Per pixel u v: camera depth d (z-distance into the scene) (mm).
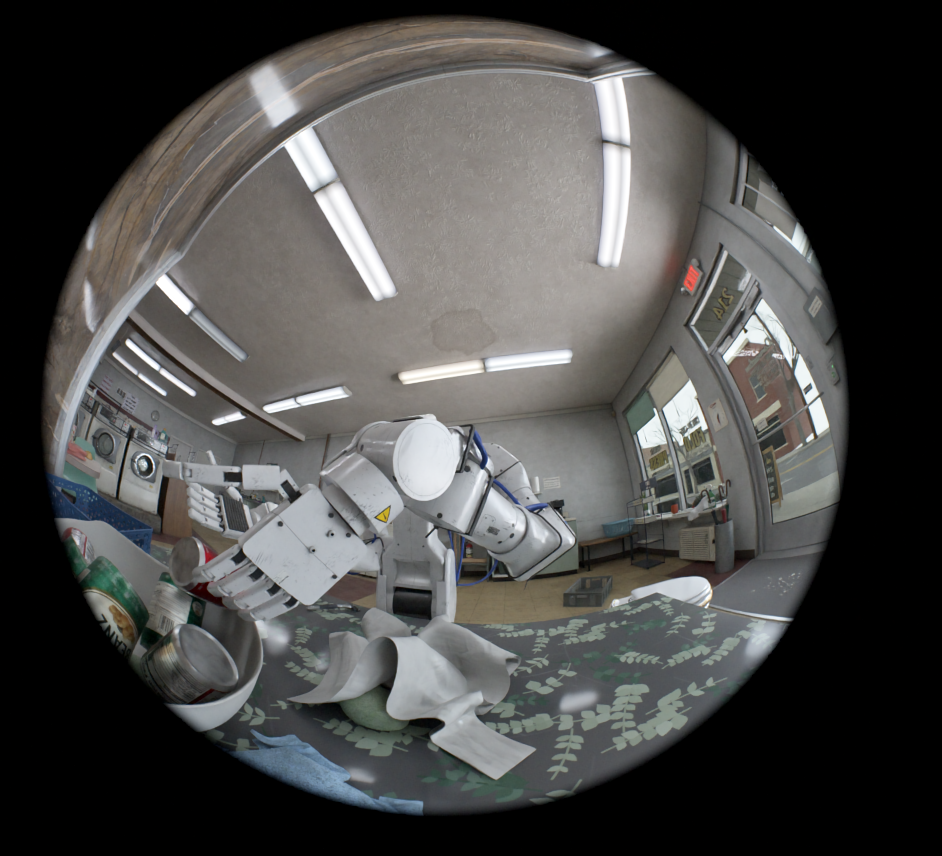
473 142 763
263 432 5499
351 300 2061
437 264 1753
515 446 4075
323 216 1212
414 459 194
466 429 4489
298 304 2003
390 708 82
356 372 3178
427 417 688
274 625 223
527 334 2501
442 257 1689
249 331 2206
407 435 191
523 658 212
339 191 988
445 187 1112
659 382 2277
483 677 162
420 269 1797
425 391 3657
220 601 107
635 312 1936
